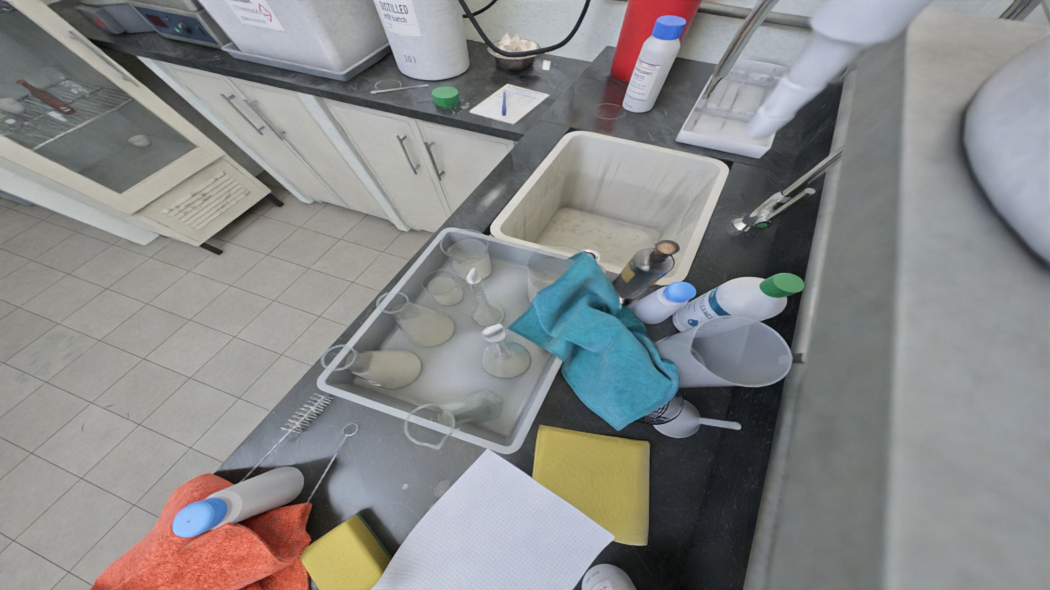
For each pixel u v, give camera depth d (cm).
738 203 58.6
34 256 158.9
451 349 44.8
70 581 100.3
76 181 105.1
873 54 12.7
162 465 115.6
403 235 165.8
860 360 6.2
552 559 34.1
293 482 36.0
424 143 91.1
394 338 45.6
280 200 177.3
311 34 76.4
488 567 33.7
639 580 33.3
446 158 99.2
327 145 115.0
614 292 40.3
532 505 35.9
